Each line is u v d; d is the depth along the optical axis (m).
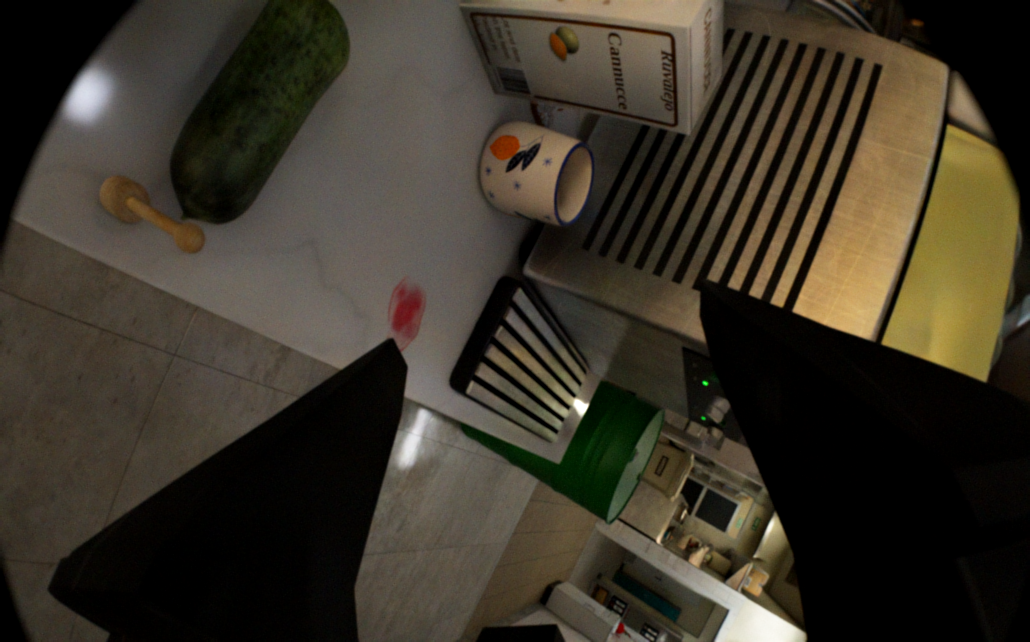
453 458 2.567
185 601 0.063
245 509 0.075
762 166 0.473
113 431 1.067
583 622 5.585
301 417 0.089
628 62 0.328
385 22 0.318
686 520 10.465
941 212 0.408
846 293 0.419
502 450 2.387
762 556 9.761
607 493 2.065
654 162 0.519
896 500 0.050
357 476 0.104
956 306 0.389
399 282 0.443
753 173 0.474
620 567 12.281
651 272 0.494
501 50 0.384
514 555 4.200
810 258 0.437
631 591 11.628
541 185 0.434
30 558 0.960
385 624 2.679
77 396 0.964
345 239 0.374
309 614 0.088
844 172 0.439
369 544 2.223
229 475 0.075
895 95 0.433
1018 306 3.287
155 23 0.204
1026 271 0.506
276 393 1.455
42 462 0.935
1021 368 0.566
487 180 0.462
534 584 5.258
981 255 0.386
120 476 1.121
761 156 0.475
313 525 0.090
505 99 0.458
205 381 1.237
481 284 0.554
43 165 0.188
